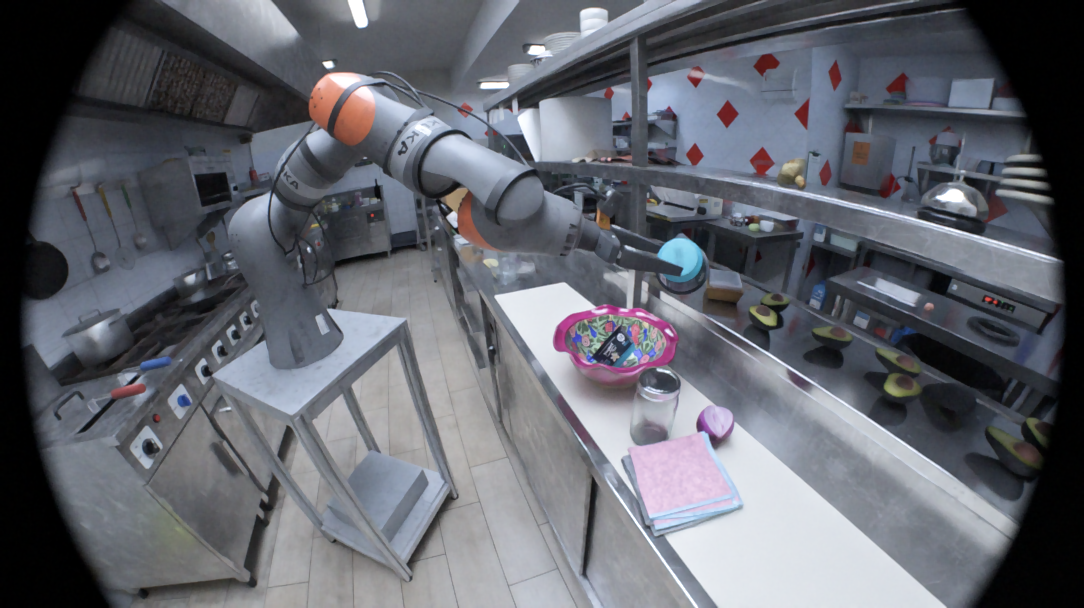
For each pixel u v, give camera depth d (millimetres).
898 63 1657
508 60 3228
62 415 517
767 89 2185
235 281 1734
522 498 1403
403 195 5239
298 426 631
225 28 774
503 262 1554
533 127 1338
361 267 4673
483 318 1395
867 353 551
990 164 1186
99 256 937
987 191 1280
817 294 2516
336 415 1884
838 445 454
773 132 2282
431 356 2484
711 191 585
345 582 990
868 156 2029
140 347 886
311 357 791
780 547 361
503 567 1104
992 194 1336
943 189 241
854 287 1255
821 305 2505
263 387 696
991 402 353
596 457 565
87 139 832
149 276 1284
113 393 545
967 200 217
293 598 890
